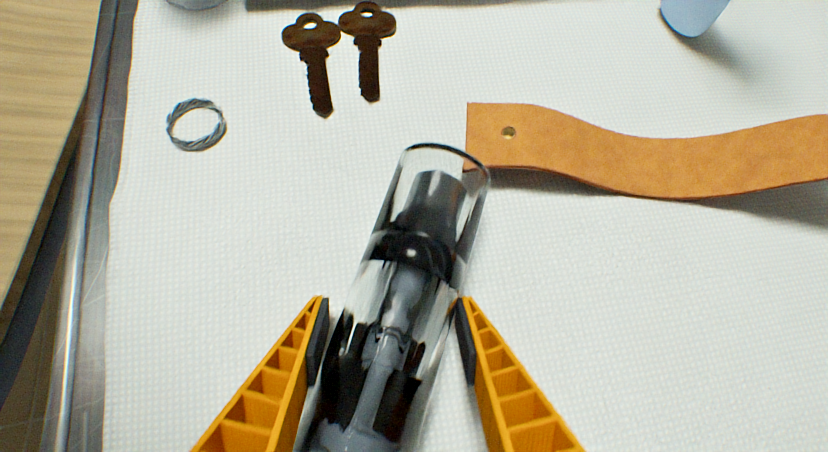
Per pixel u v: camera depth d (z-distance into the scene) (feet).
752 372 0.571
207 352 0.526
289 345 0.453
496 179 0.645
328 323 0.520
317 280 0.570
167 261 0.561
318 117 0.662
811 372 0.577
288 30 0.704
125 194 0.589
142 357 0.520
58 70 1.344
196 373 0.518
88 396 0.503
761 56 0.788
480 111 0.635
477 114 0.633
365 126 0.658
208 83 0.661
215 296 0.552
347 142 0.647
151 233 0.573
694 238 0.637
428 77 0.704
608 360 0.566
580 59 0.741
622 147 0.671
